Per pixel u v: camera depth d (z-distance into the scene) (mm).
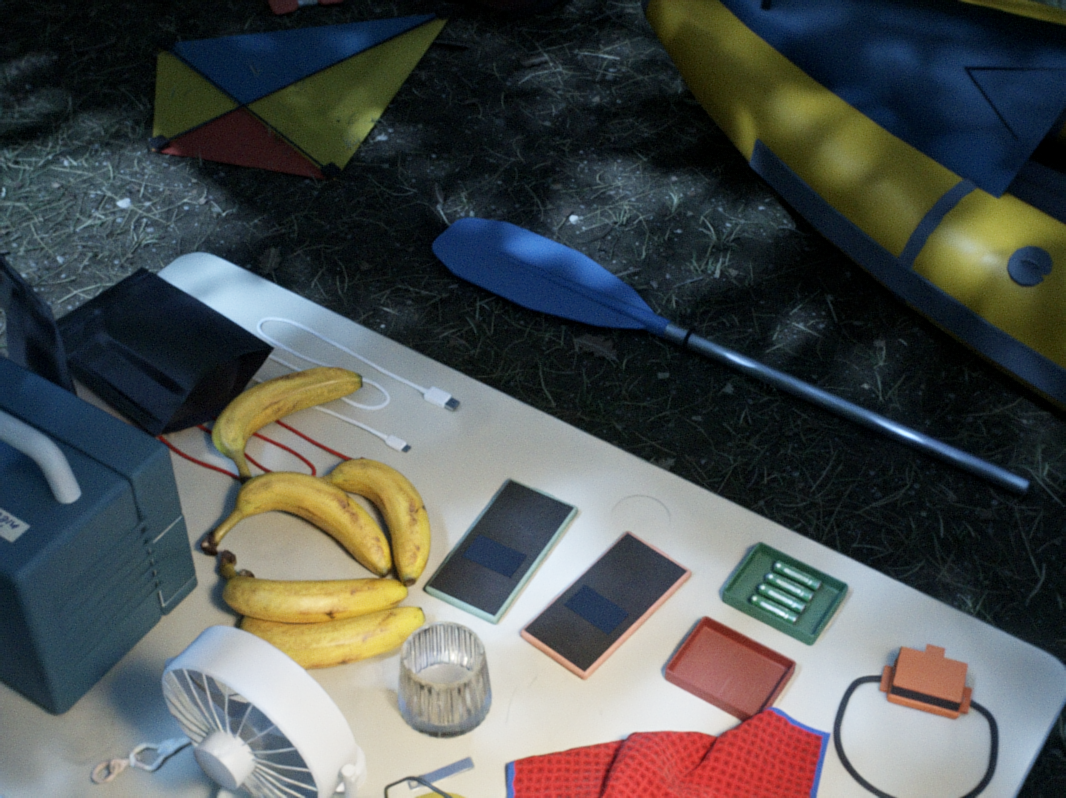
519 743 1363
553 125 3145
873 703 1394
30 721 1374
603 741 1365
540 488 1559
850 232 2645
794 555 1505
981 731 1375
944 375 2679
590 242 2907
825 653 1429
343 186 3010
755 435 2584
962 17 2885
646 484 1564
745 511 1541
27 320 1461
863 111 2691
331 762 1182
